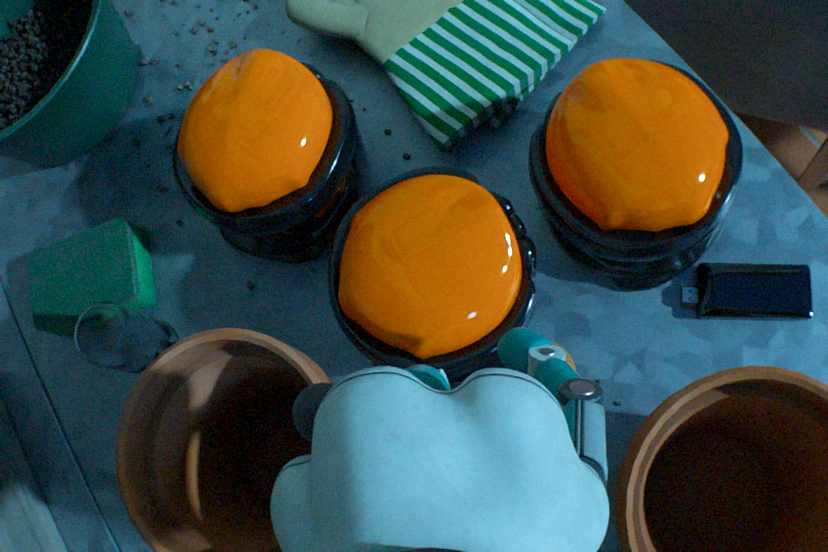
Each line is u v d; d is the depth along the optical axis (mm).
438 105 459
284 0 546
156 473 372
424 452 176
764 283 406
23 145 482
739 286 409
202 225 511
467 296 360
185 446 400
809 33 768
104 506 476
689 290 421
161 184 528
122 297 475
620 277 424
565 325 439
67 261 493
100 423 492
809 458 330
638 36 474
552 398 195
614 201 360
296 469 207
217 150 406
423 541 162
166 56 558
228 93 413
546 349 296
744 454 392
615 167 357
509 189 468
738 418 358
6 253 548
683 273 431
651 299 431
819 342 402
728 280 412
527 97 481
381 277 367
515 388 189
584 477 191
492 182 471
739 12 780
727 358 413
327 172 420
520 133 476
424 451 176
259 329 482
